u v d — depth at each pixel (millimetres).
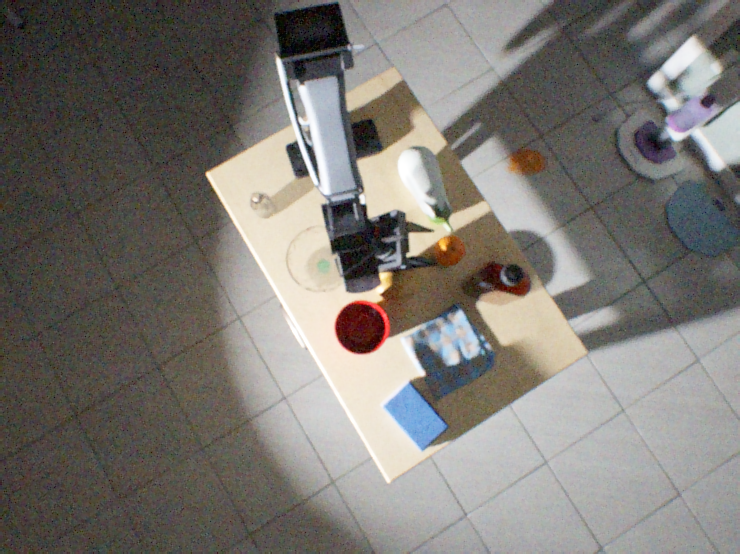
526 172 1986
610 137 2008
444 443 960
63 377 1864
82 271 1928
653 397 1847
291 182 1043
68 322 1897
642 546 1765
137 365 1871
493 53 2067
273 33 2085
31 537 1775
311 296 1005
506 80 2048
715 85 1609
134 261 1933
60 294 1914
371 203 1035
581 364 1867
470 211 1032
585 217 1956
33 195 1977
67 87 2049
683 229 1939
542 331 993
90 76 2057
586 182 1978
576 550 1764
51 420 1840
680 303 1901
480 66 2058
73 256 1938
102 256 1937
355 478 1805
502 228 1026
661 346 1876
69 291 1916
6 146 2010
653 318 1893
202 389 1856
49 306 1907
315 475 1807
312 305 1002
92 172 1991
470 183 1042
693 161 1991
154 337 1887
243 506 1791
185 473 1810
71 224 1958
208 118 2026
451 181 1042
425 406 942
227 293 1913
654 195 1969
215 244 1943
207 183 1982
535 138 2008
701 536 1770
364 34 2082
